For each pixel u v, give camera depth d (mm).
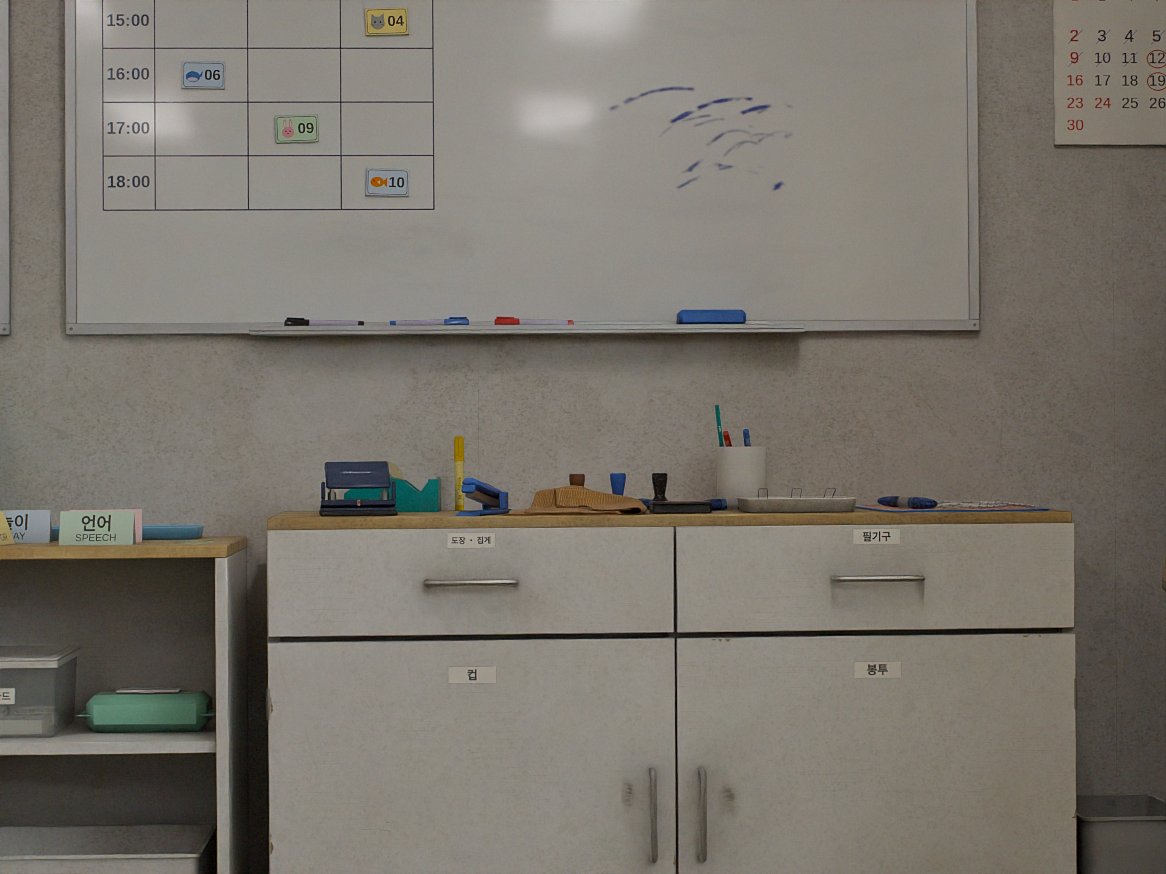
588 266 4214
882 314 4242
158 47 4175
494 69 4207
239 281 4180
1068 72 4265
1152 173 4282
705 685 3787
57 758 4158
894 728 3803
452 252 4201
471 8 4205
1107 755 4272
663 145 4222
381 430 4205
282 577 3751
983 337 4264
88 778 4161
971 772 3809
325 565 3755
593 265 4214
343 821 3754
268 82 4185
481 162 4205
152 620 4168
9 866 3815
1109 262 4277
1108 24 4269
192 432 4187
